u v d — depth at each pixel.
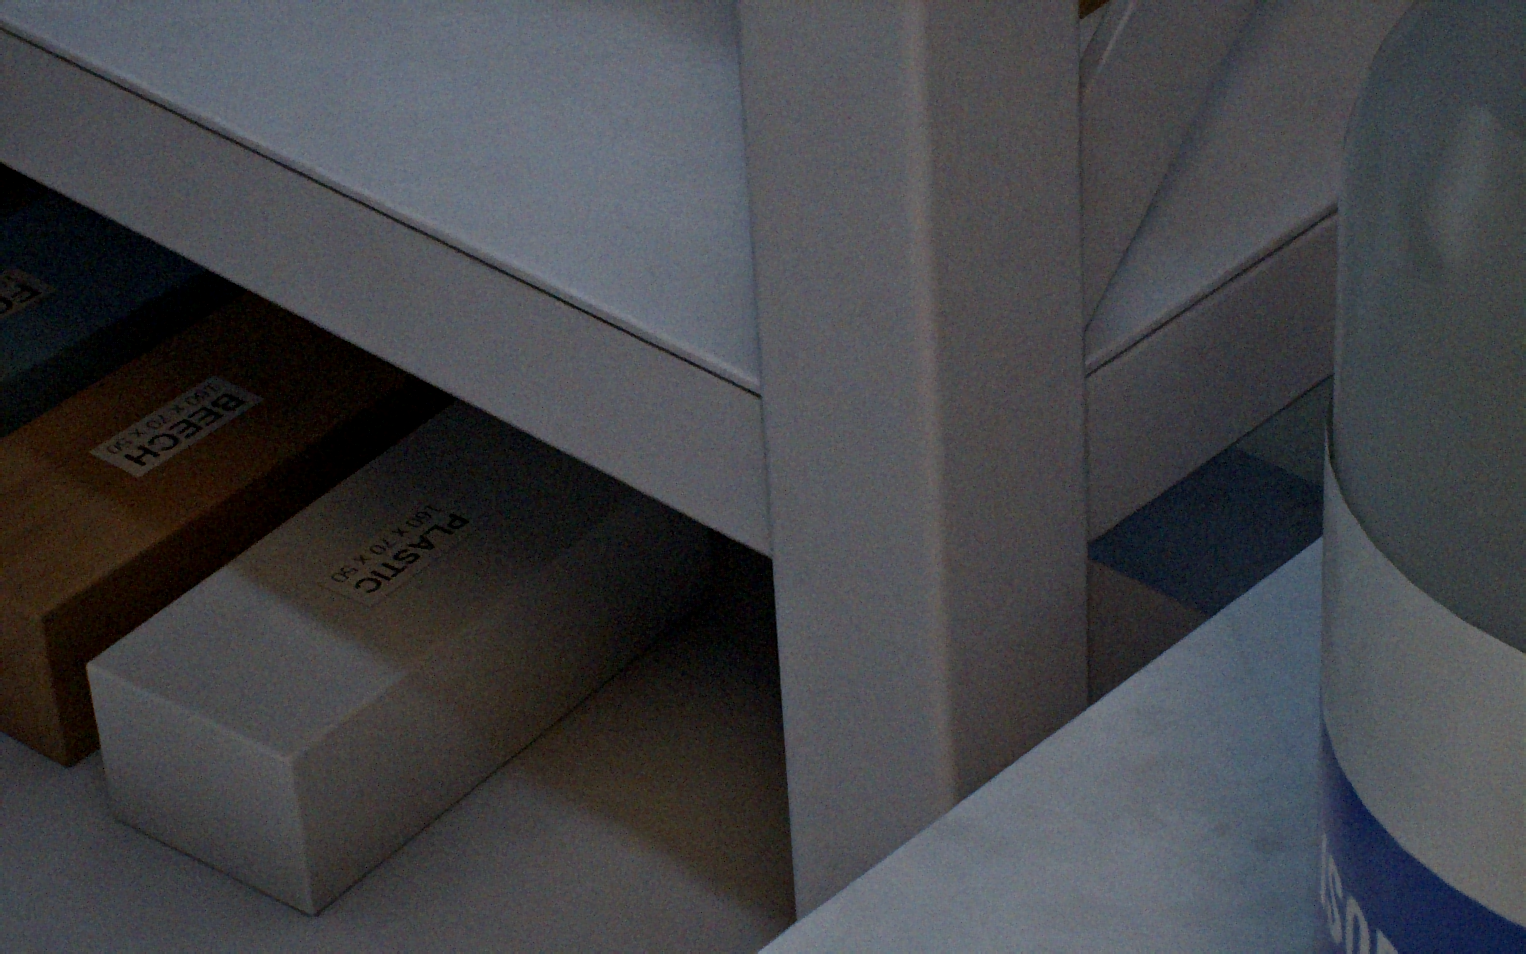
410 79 0.700
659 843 1.070
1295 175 0.660
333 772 1.040
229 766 1.042
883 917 0.430
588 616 1.108
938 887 0.433
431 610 1.071
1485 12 0.291
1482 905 0.310
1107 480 0.636
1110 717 0.454
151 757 1.063
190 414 1.150
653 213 0.661
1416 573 0.302
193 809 1.062
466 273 0.663
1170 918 0.427
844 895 0.433
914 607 0.615
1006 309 0.597
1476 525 0.294
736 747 1.100
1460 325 0.287
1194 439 0.650
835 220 0.588
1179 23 0.610
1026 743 0.642
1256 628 0.466
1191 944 0.424
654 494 0.655
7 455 1.139
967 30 0.567
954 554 0.610
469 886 1.060
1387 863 0.319
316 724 1.035
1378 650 0.310
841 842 0.656
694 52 0.703
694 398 0.636
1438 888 0.313
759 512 0.637
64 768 1.108
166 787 1.065
